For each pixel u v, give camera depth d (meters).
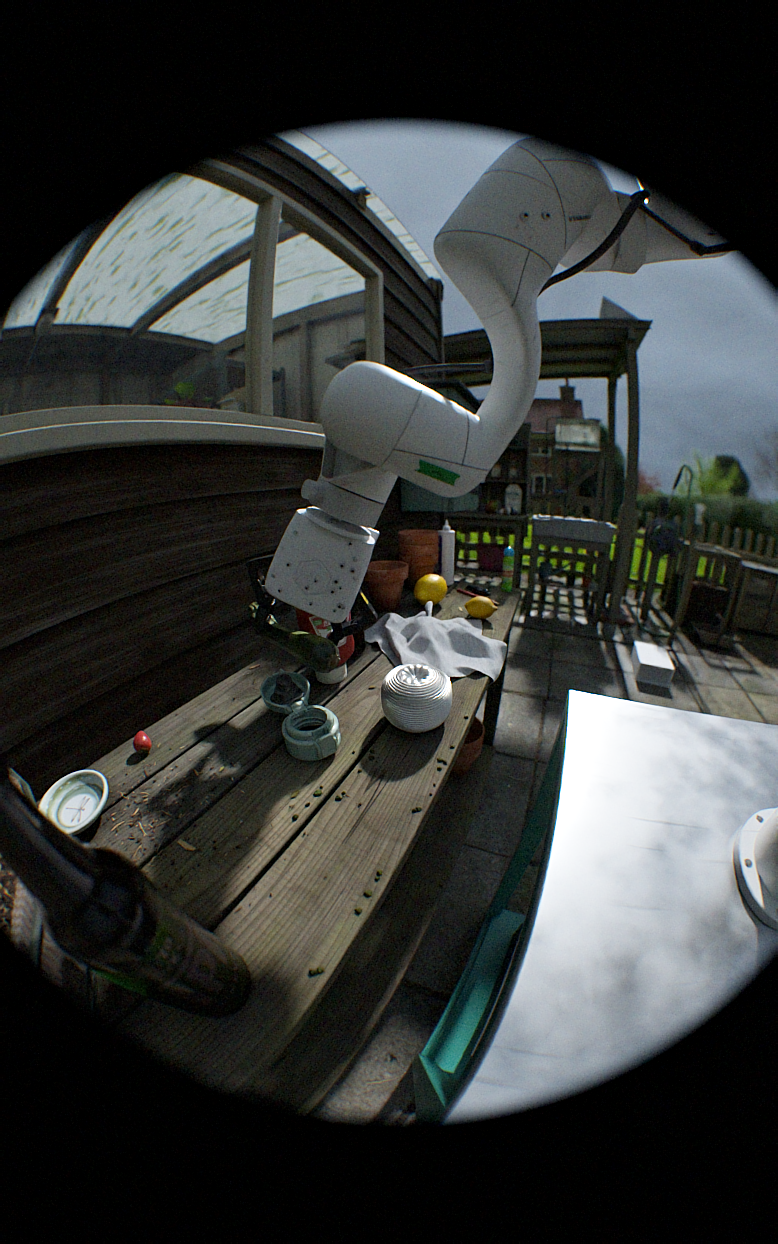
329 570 0.333
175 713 0.399
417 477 0.242
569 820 0.212
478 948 0.534
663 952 0.098
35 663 0.254
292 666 0.529
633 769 0.247
